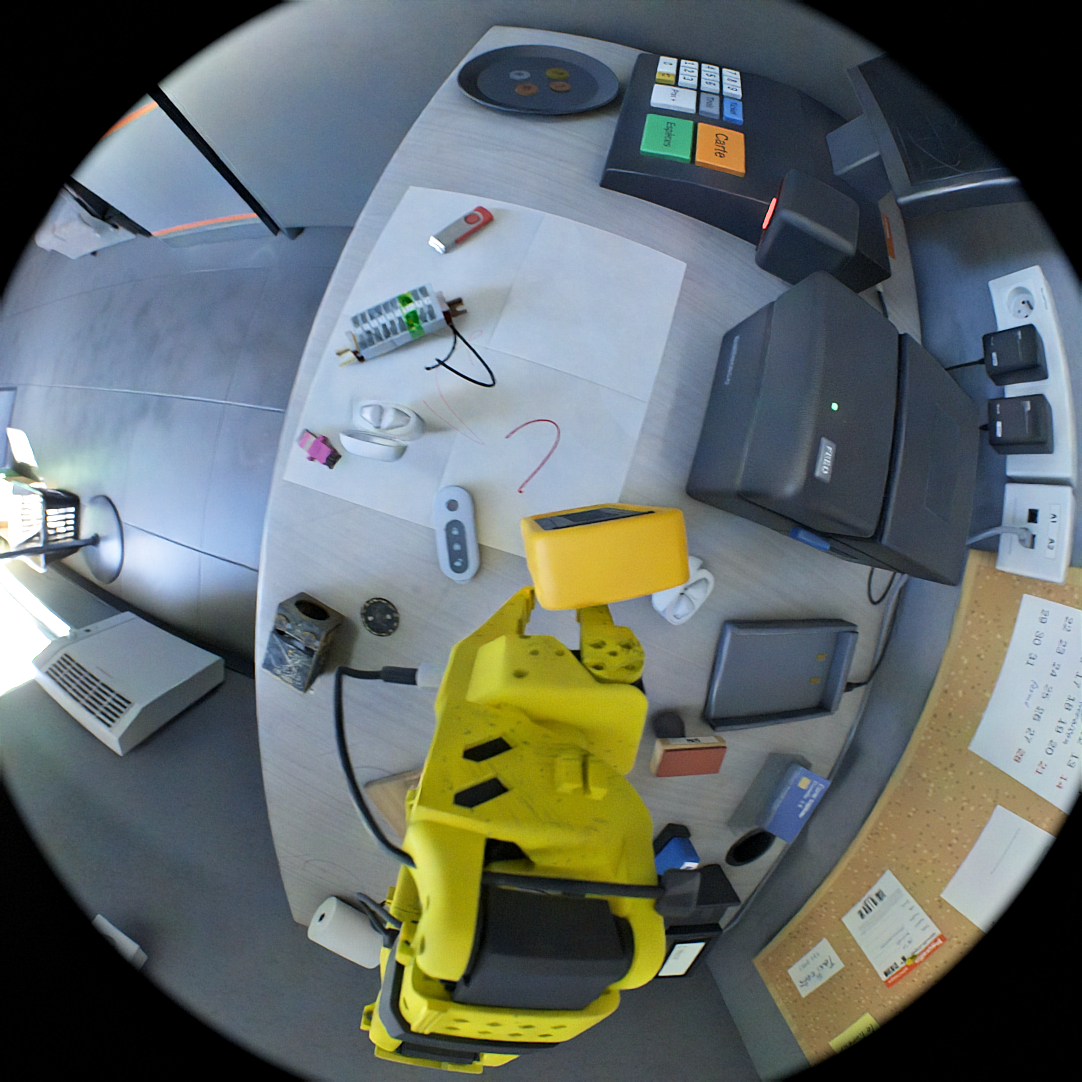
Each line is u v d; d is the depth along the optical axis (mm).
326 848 322
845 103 219
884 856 237
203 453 956
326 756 312
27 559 675
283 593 296
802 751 355
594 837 82
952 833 173
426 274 281
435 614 308
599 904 70
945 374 180
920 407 179
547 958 52
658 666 327
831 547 276
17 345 703
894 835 240
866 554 244
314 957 294
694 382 307
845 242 169
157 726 558
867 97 134
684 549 176
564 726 117
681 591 281
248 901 335
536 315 292
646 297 297
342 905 312
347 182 653
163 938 175
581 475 307
